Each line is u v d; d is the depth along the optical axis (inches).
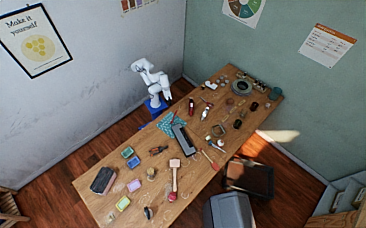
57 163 101.64
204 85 86.10
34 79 67.21
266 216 89.77
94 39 74.09
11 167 83.14
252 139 112.90
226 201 64.88
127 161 67.34
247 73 94.63
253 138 113.30
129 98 112.90
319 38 63.45
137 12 80.46
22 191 93.28
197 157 68.86
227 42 92.66
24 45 58.52
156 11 87.36
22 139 78.52
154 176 64.59
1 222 79.21
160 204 59.70
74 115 90.57
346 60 61.49
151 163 67.15
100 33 74.34
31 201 90.85
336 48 61.59
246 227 59.53
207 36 100.04
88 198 60.15
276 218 89.40
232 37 88.83
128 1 74.44
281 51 75.54
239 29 83.69
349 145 77.26
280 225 87.81
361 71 60.26
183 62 130.11
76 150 106.10
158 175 64.82
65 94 79.97
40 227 84.96
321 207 88.41
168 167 66.48
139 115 120.56
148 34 92.52
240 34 84.77
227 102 82.11
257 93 87.26
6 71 59.65
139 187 62.43
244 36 83.87
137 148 70.25
